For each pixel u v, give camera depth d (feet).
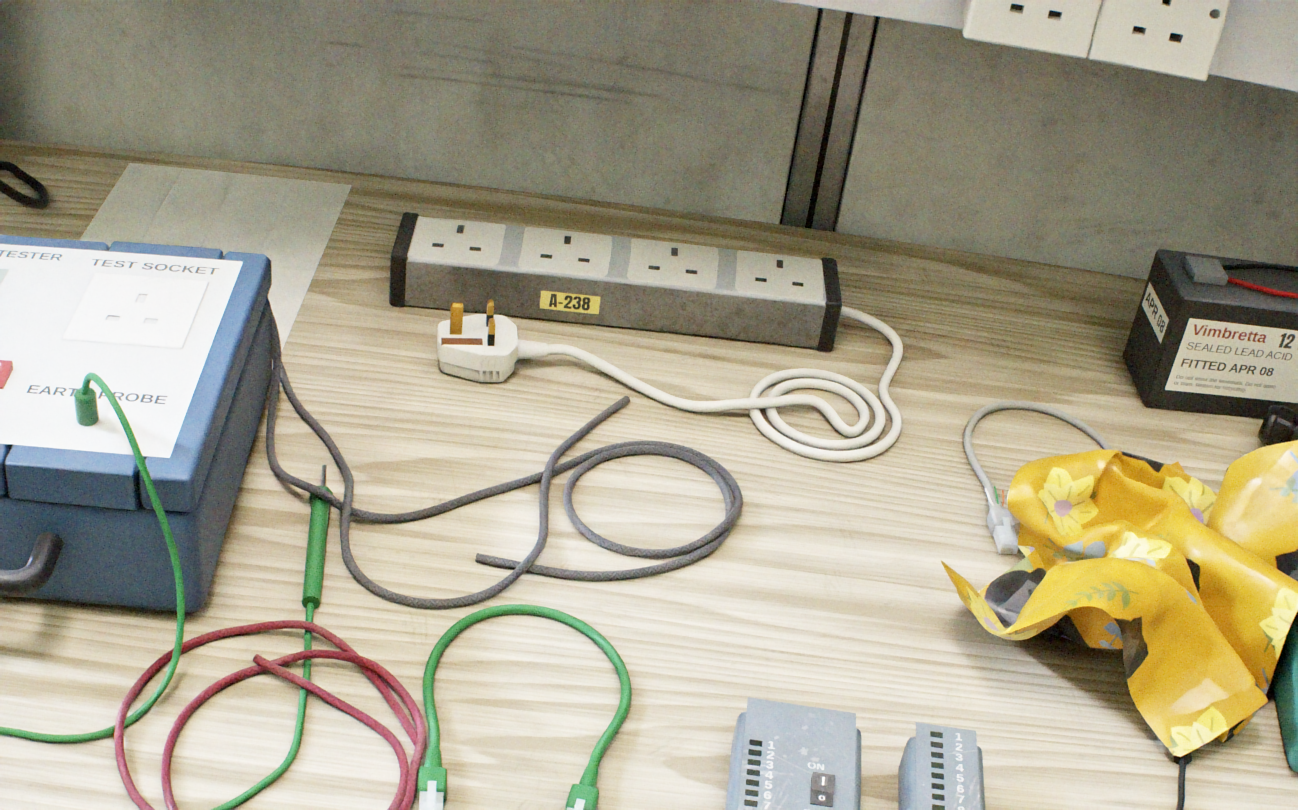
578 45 3.964
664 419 3.502
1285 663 3.038
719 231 4.140
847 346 3.817
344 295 3.697
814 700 2.930
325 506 3.092
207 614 2.875
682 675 2.932
